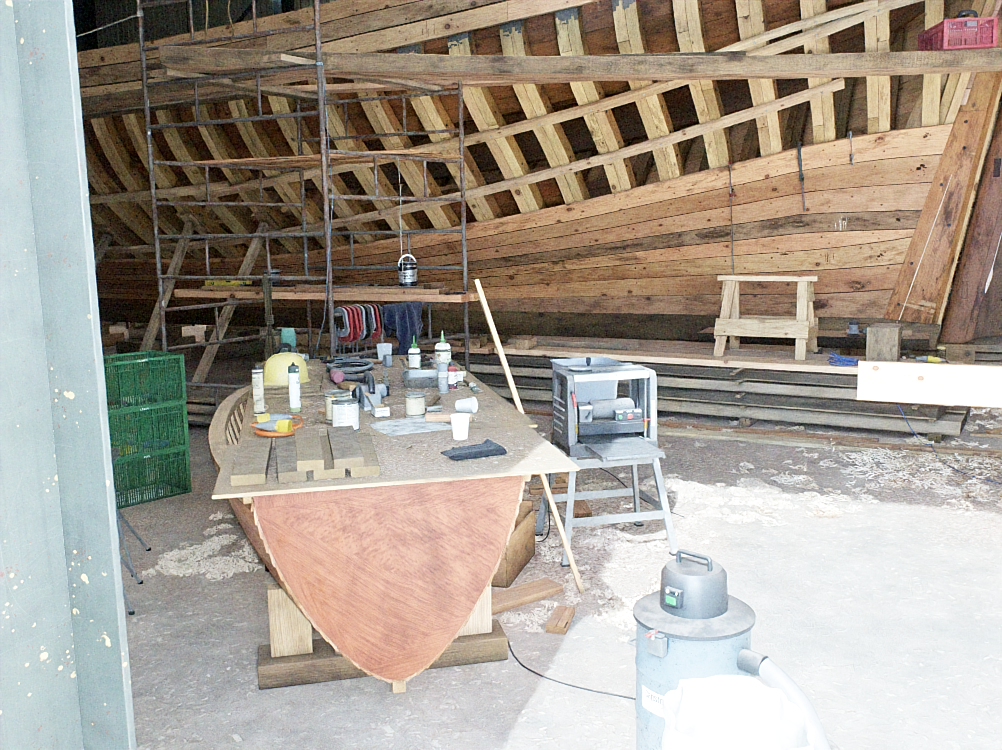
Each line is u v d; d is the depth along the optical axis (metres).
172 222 11.553
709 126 9.324
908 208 9.618
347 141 9.713
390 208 10.505
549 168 10.105
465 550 3.296
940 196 9.492
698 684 2.621
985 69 7.788
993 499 6.020
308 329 9.663
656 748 3.045
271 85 8.328
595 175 13.013
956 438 7.470
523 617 4.306
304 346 13.020
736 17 8.479
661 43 8.652
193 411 8.592
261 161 8.393
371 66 7.316
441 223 10.657
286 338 5.493
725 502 6.068
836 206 9.815
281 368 4.931
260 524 3.123
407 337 8.128
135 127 10.388
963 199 9.411
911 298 9.744
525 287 11.368
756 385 8.348
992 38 7.410
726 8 8.414
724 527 5.571
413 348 5.559
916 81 10.220
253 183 10.412
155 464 6.340
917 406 7.577
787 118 11.474
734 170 9.759
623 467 6.991
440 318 12.092
